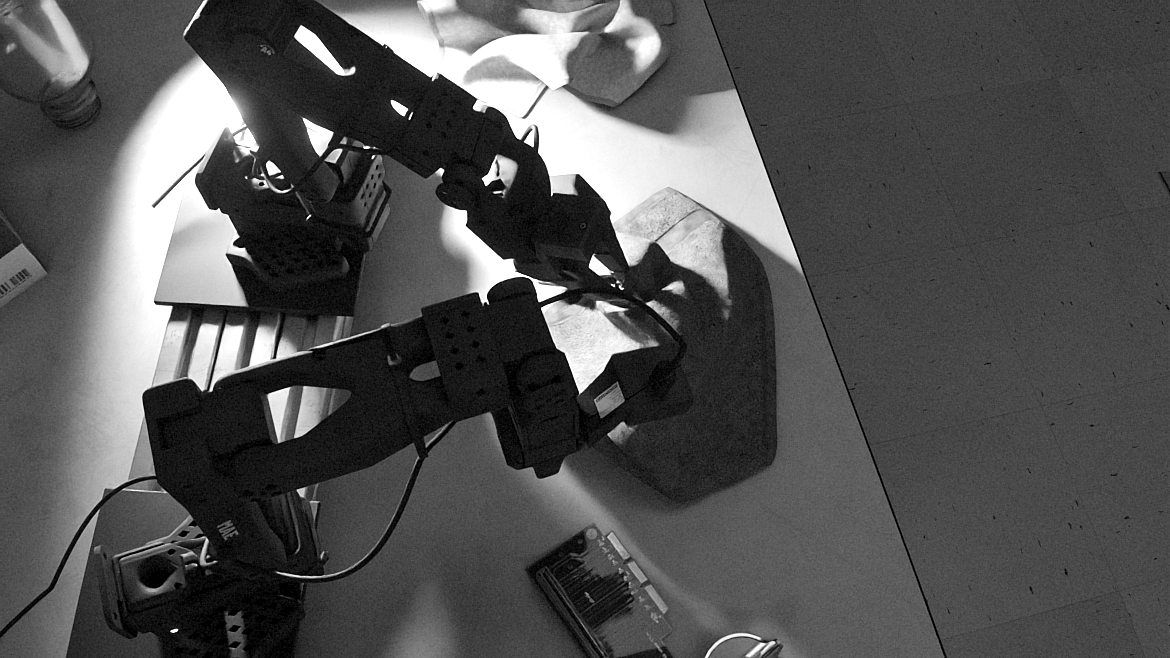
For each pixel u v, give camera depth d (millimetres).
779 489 781
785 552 761
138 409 796
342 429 485
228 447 480
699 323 724
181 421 485
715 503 775
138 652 675
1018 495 1634
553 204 610
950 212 1854
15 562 744
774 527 768
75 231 862
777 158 1895
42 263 848
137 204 874
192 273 795
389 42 953
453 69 937
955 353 1737
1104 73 2000
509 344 500
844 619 741
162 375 765
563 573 748
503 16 965
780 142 1911
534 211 665
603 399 553
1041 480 1646
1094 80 1992
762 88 1962
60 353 815
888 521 772
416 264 855
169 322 783
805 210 1849
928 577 1577
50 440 784
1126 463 1660
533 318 506
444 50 948
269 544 553
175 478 468
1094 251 1827
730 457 778
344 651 724
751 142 914
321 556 640
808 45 2009
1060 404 1702
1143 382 1722
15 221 865
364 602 739
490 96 928
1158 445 1675
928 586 1571
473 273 853
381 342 505
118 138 902
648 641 729
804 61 1992
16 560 744
